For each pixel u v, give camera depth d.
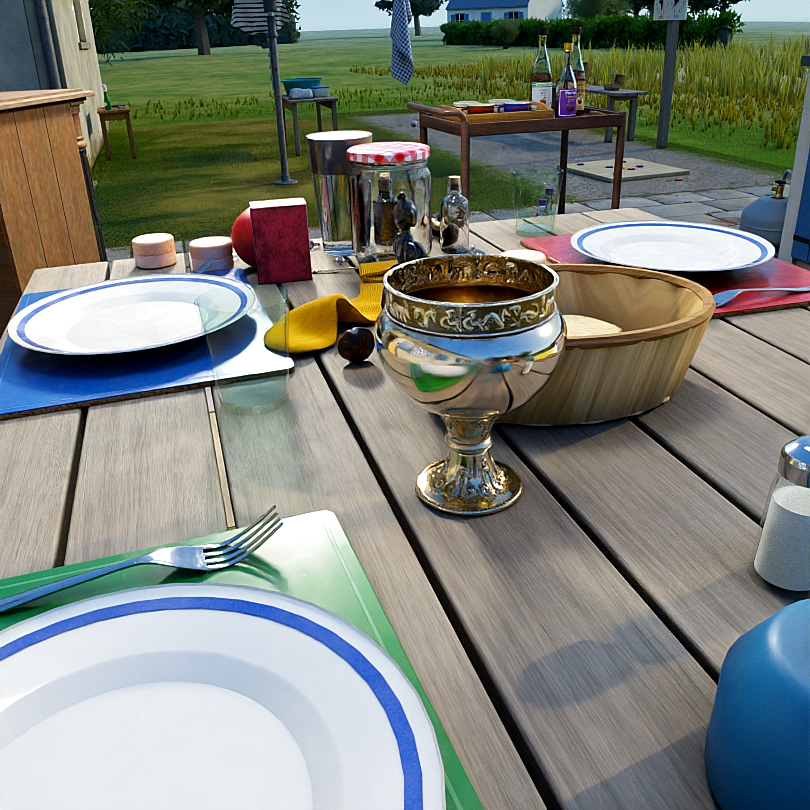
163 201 5.313
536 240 1.091
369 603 0.415
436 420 0.618
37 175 1.868
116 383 0.688
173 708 0.347
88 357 0.746
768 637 0.290
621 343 0.554
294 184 5.712
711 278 0.912
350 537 0.480
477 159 6.515
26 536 0.490
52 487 0.543
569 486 0.524
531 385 0.444
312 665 0.354
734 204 4.704
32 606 0.419
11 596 0.420
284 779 0.312
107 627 0.378
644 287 0.696
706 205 4.694
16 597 0.418
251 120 10.003
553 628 0.402
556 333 0.446
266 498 0.523
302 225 0.941
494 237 1.138
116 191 5.691
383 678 0.339
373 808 0.287
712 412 0.616
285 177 5.737
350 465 0.559
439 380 0.433
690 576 0.435
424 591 0.432
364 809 0.288
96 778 0.314
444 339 0.428
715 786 0.301
